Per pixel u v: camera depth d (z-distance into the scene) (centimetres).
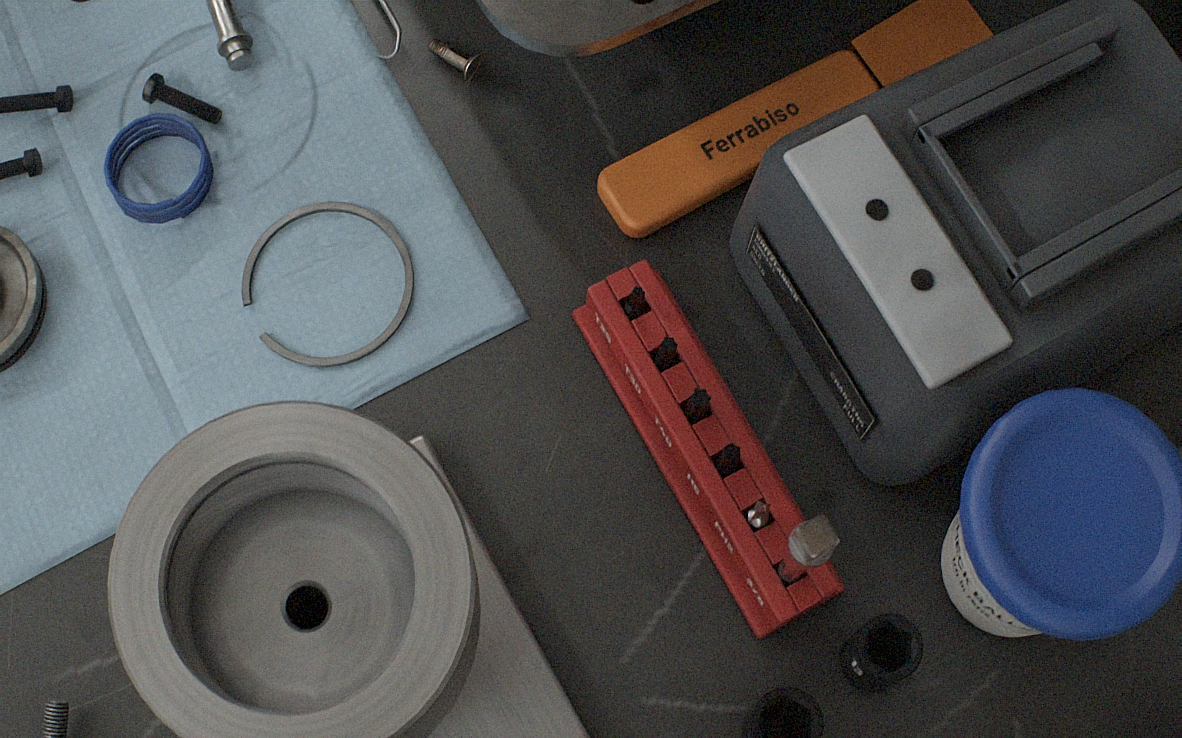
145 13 53.2
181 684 32.2
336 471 34.4
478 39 53.3
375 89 52.5
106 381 49.1
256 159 51.6
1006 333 42.3
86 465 48.2
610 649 47.2
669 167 50.9
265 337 49.5
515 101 52.6
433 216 51.2
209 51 52.8
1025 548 40.9
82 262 50.3
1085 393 42.0
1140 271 43.6
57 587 47.0
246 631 35.6
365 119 52.2
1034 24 45.9
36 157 50.6
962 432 44.8
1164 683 47.4
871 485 49.0
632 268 49.0
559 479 48.7
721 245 51.3
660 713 46.6
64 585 47.0
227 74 52.6
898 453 45.7
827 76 52.2
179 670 32.2
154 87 51.3
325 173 51.5
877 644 47.5
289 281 50.3
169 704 32.0
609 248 51.1
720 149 51.1
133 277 50.2
